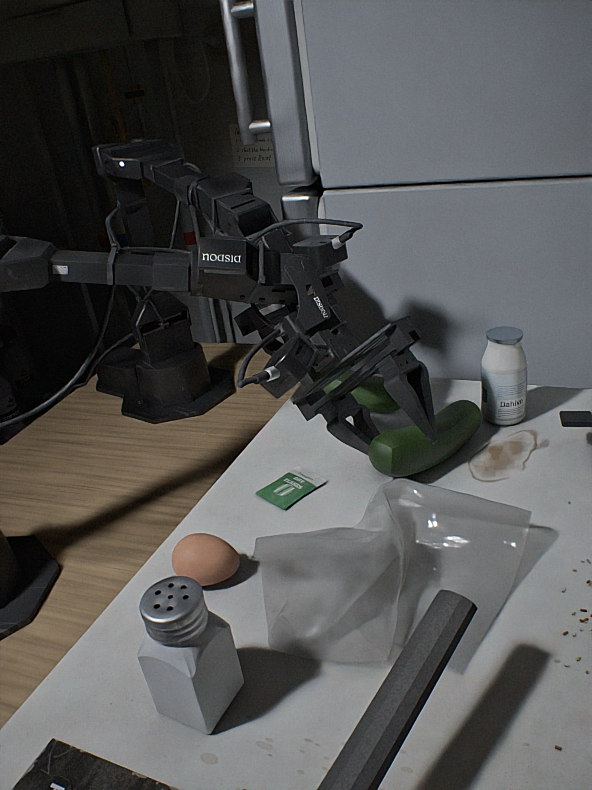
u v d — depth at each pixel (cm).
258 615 50.1
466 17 67.2
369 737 33.4
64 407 120.9
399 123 75.0
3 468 103.4
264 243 74.0
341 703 42.2
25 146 191.7
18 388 212.8
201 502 64.4
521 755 37.5
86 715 43.8
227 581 53.9
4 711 61.5
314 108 78.3
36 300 220.6
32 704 45.2
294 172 83.1
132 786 38.3
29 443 109.9
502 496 59.1
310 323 61.5
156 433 107.2
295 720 41.5
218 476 93.3
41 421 116.9
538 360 81.6
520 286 78.2
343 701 42.3
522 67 67.3
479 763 37.4
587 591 47.8
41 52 148.1
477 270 79.4
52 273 59.8
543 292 77.4
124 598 53.6
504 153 72.0
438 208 77.8
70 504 91.8
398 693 35.0
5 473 101.9
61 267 59.7
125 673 46.6
